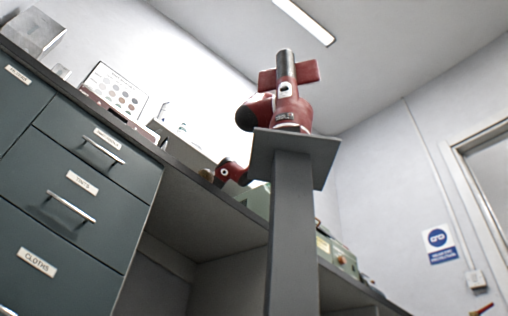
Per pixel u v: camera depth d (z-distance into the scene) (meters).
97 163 1.039
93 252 0.853
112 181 1.031
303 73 1.241
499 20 2.001
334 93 2.860
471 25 2.103
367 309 1.280
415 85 2.525
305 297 0.568
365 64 2.599
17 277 0.724
